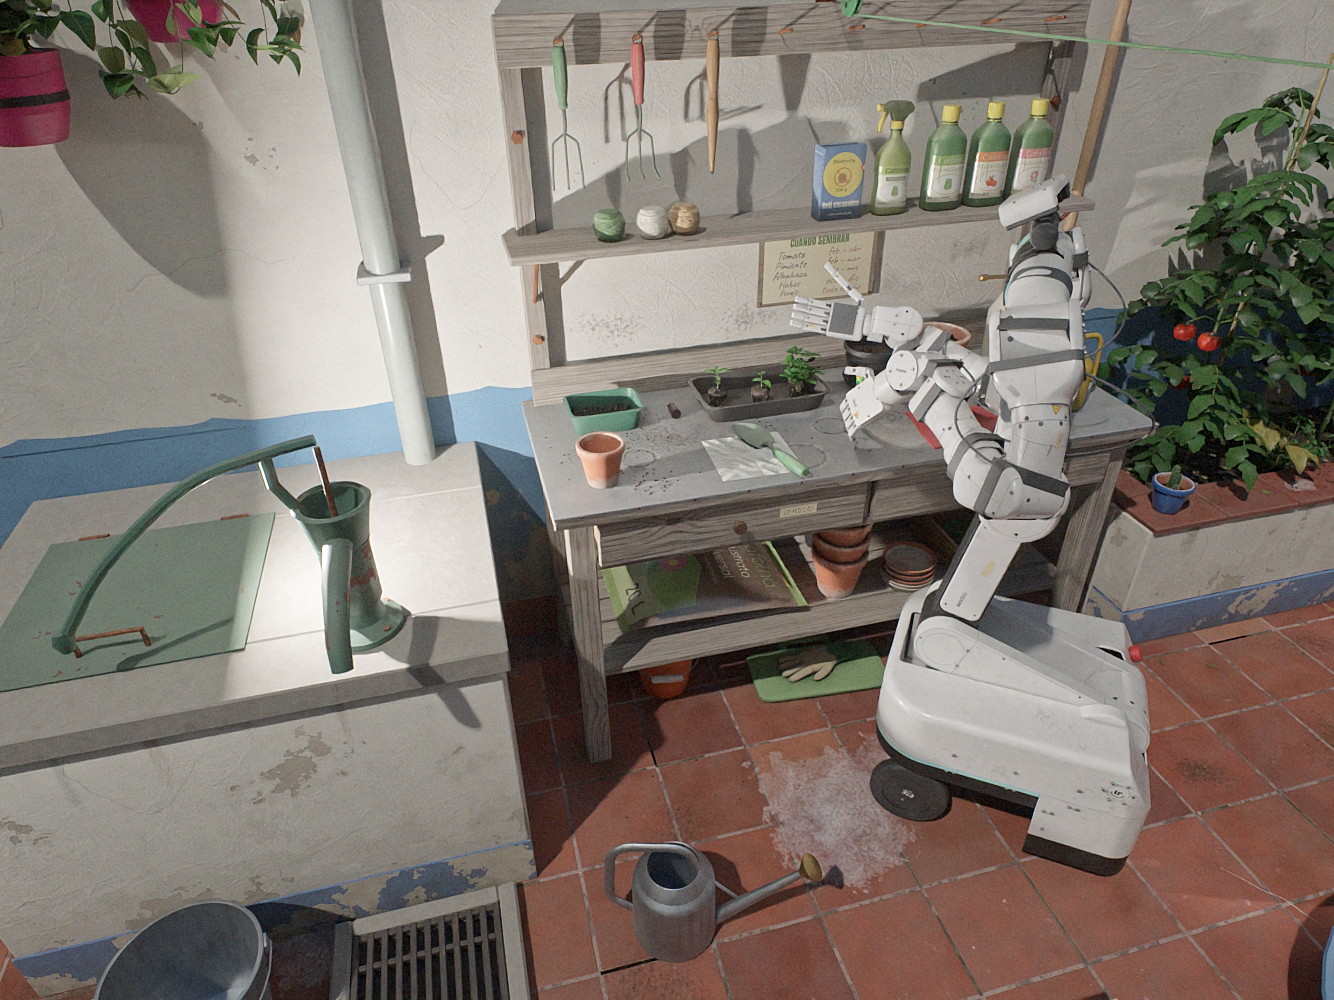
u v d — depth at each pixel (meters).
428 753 1.712
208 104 1.766
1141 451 2.834
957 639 1.949
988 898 1.929
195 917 1.689
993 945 1.838
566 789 2.208
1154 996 1.741
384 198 1.868
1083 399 2.149
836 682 2.477
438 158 1.928
